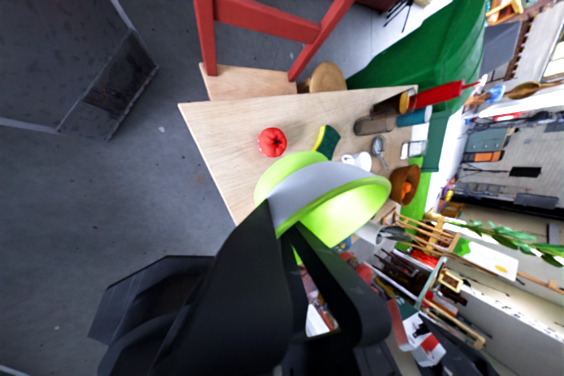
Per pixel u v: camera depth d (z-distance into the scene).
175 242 0.858
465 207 5.570
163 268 0.236
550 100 2.867
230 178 0.270
